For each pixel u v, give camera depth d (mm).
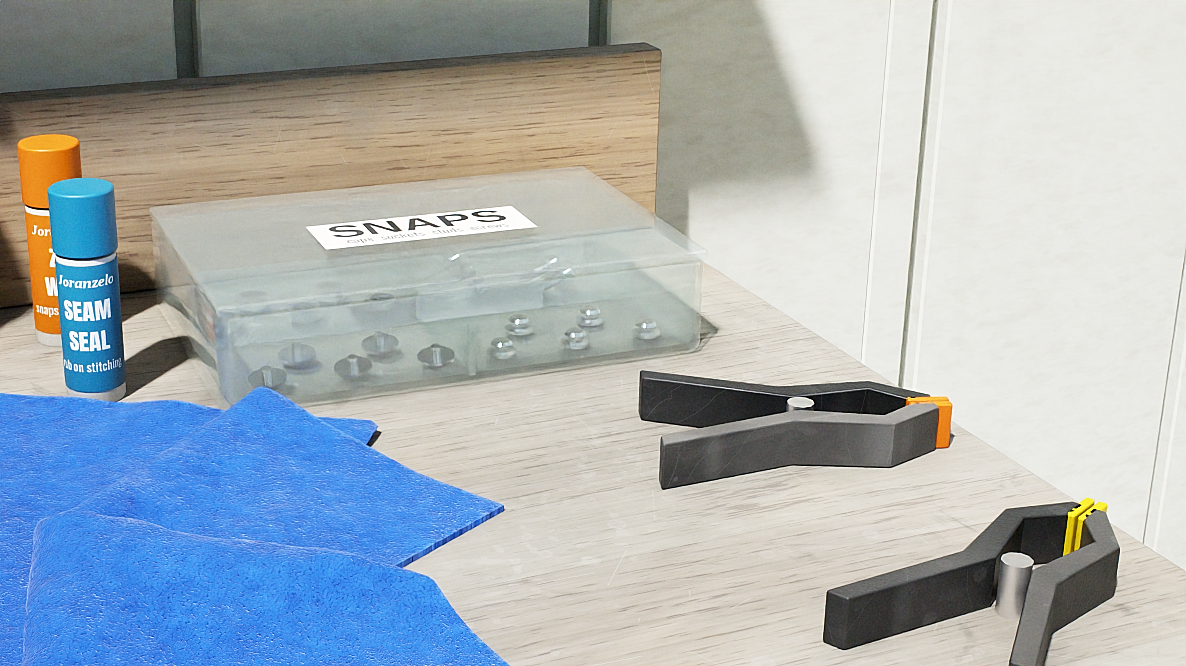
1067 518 603
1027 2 1025
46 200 737
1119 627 571
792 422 666
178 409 692
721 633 562
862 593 550
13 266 794
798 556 609
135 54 824
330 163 840
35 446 667
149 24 823
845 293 1039
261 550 569
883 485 660
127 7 816
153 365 745
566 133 887
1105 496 1183
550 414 710
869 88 999
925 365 1082
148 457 660
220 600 549
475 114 863
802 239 1014
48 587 541
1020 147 1057
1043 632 532
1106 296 1125
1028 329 1106
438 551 606
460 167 869
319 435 666
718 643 556
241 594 553
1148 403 1171
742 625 566
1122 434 1170
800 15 965
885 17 988
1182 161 1114
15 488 635
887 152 1018
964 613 575
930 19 1001
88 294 690
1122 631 569
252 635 540
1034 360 1117
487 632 559
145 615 536
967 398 1104
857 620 552
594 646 553
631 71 890
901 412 675
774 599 582
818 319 1037
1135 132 1090
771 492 652
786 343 785
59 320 756
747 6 950
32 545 597
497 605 574
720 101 962
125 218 808
